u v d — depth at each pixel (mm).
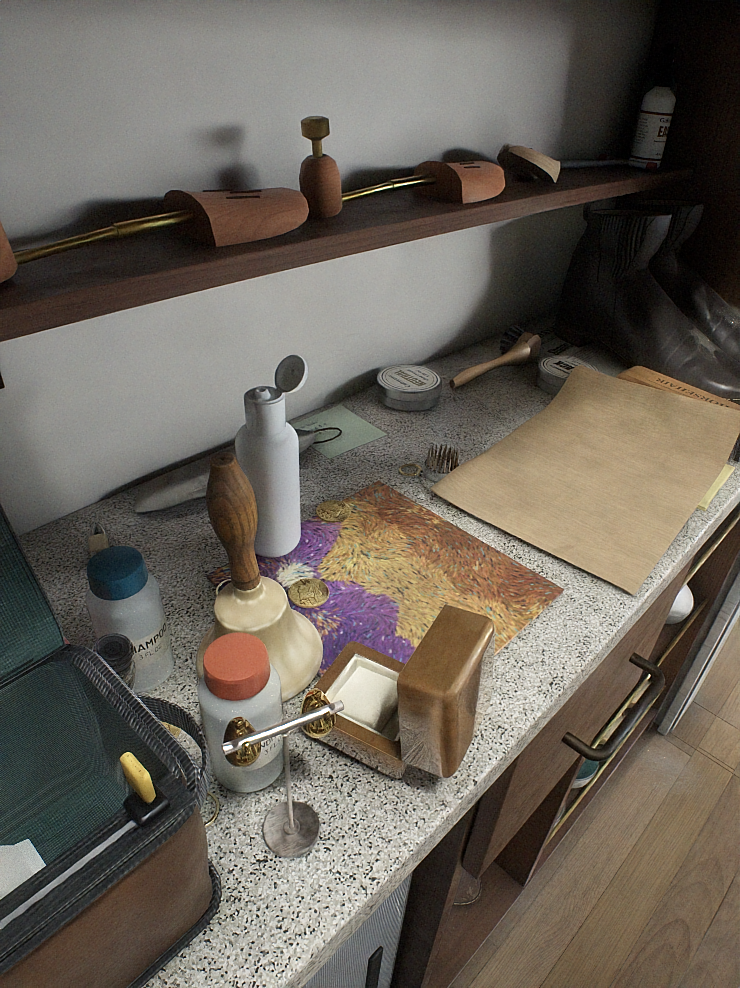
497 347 867
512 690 412
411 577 489
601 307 826
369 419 691
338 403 717
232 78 473
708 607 1159
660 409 682
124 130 435
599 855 1161
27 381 465
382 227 509
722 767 1315
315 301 636
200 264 408
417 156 646
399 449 644
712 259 927
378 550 512
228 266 423
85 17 386
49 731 308
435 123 643
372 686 379
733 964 1013
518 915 1074
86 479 538
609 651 474
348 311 675
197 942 287
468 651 314
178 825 231
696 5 809
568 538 533
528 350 800
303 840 326
